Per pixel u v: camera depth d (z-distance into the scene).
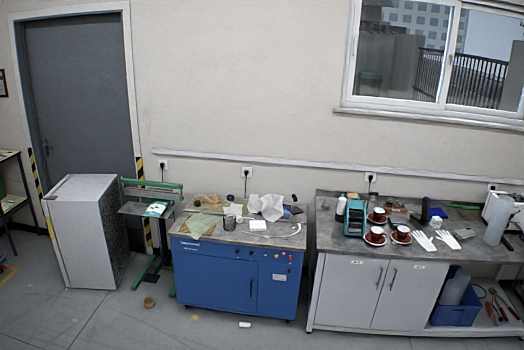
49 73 2.611
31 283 2.551
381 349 2.134
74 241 2.370
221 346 2.158
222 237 2.084
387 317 2.114
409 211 2.366
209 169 2.629
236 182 2.637
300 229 2.196
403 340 2.197
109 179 2.584
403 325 2.125
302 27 2.121
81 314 2.315
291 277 2.114
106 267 2.482
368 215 2.269
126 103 2.615
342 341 2.212
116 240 2.635
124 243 2.837
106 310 2.381
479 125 2.143
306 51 2.177
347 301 2.104
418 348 2.121
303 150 2.451
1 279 2.539
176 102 2.453
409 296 2.020
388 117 2.261
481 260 1.810
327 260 1.998
